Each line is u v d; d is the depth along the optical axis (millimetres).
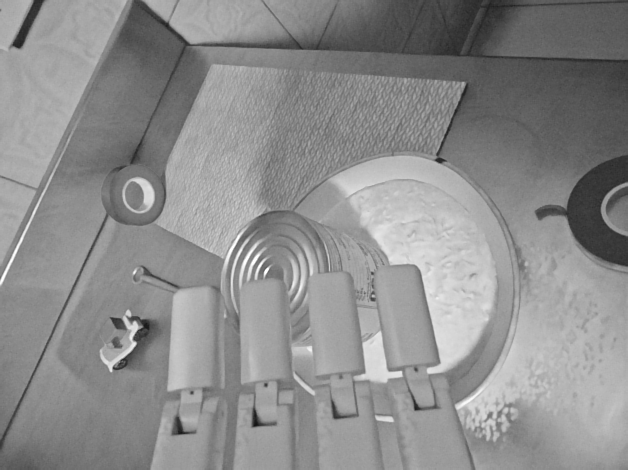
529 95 321
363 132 389
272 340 111
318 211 336
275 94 468
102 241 580
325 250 218
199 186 494
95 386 500
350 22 920
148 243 523
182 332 113
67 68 529
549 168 299
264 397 106
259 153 455
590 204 264
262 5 728
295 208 325
